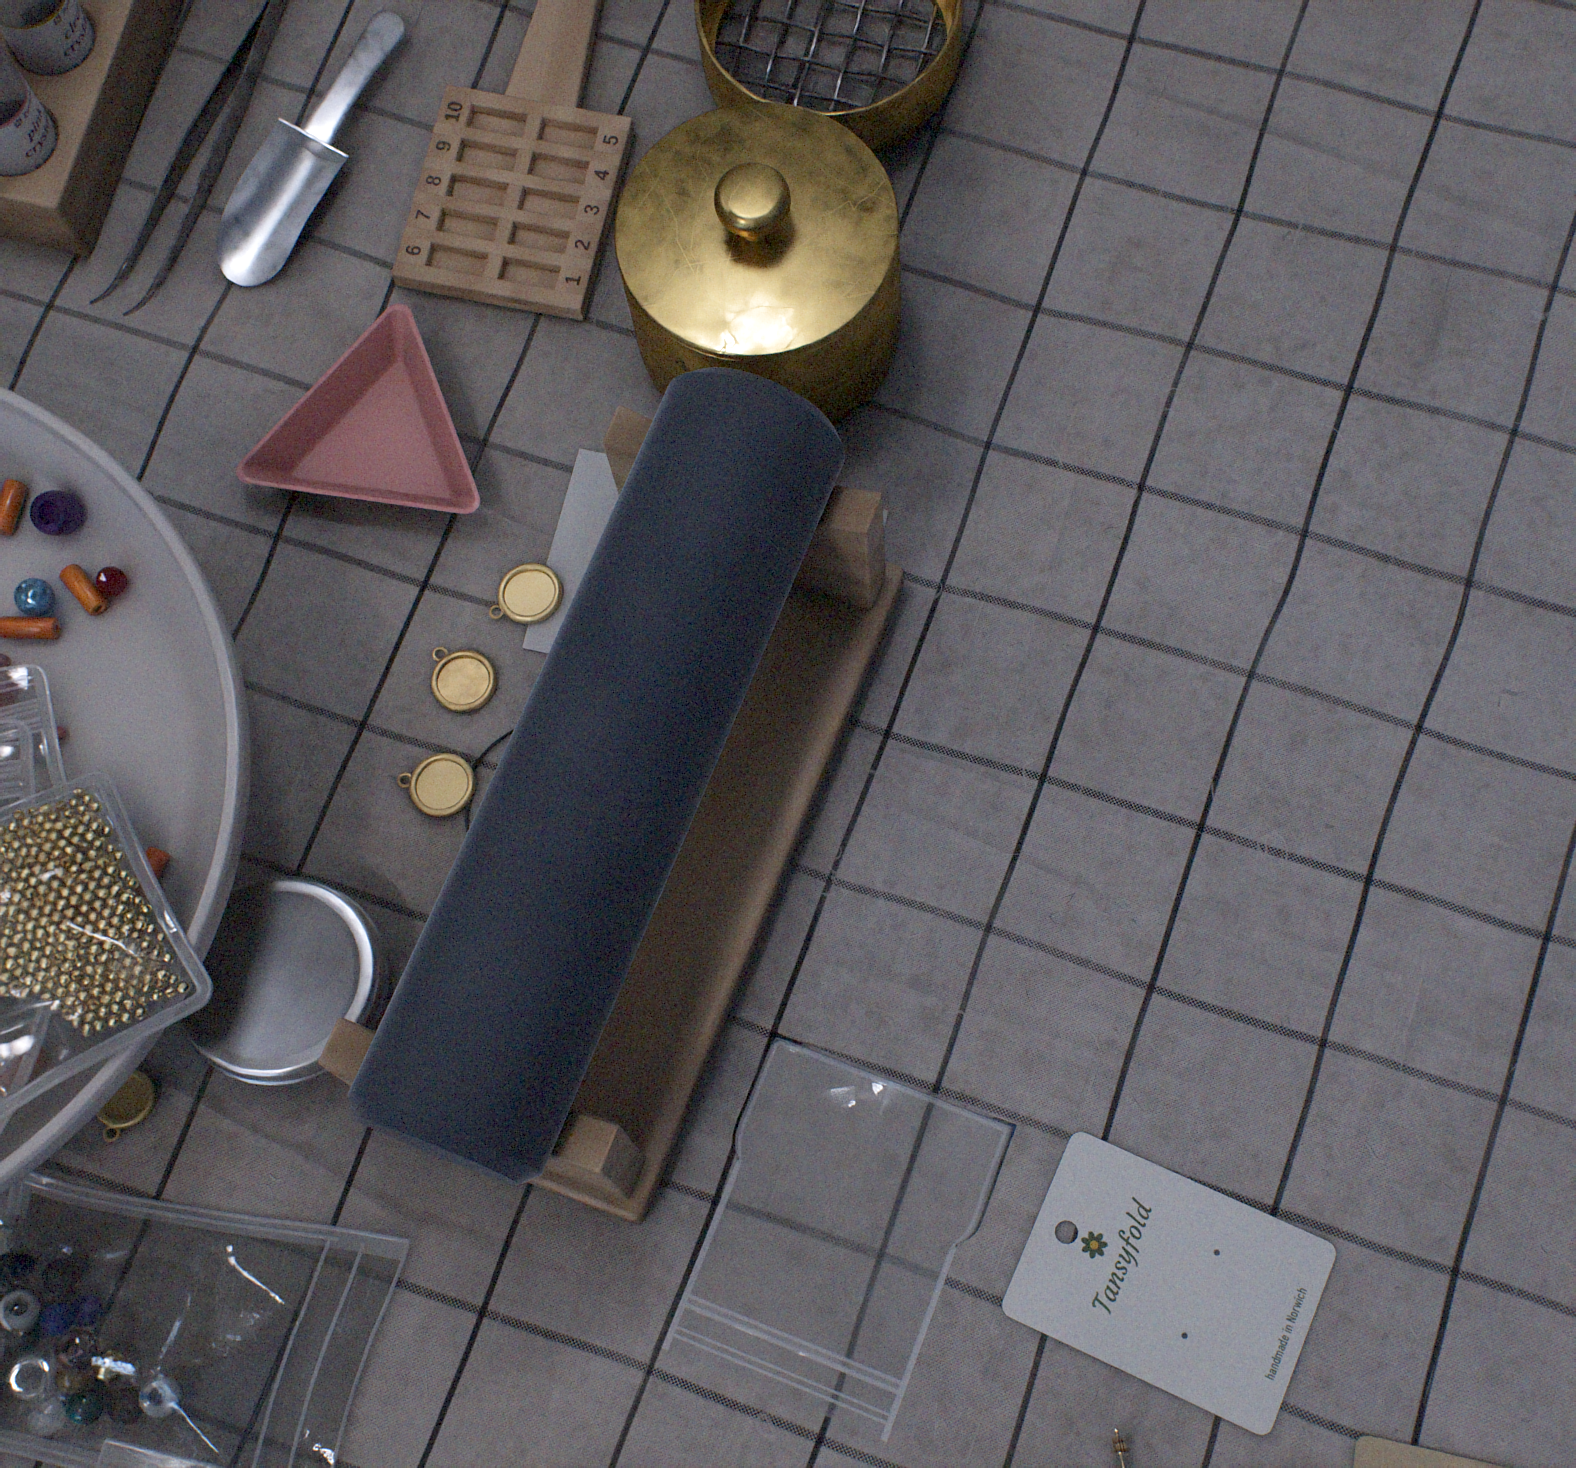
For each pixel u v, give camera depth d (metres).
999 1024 0.628
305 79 0.726
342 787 0.658
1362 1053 0.620
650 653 0.562
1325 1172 0.612
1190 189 0.699
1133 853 0.640
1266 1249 0.606
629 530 0.576
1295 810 0.641
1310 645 0.655
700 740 0.567
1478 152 0.697
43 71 0.698
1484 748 0.643
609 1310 0.611
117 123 0.710
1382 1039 0.621
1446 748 0.644
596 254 0.696
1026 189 0.702
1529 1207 0.607
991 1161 0.617
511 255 0.696
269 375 0.697
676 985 0.622
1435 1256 0.604
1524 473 0.666
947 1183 0.616
